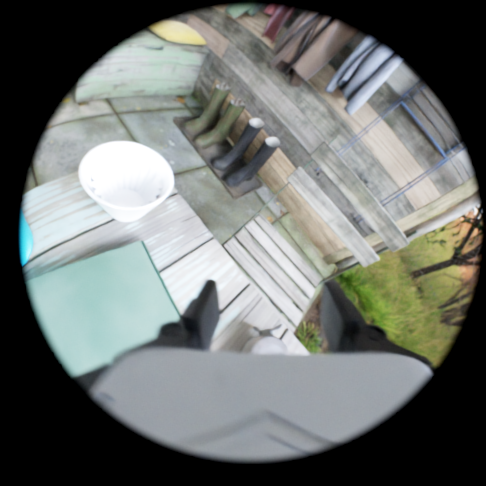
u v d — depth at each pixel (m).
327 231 1.461
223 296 0.302
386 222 0.584
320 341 1.217
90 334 0.186
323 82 1.057
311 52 0.879
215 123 1.701
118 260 0.234
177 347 0.077
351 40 0.816
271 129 1.389
